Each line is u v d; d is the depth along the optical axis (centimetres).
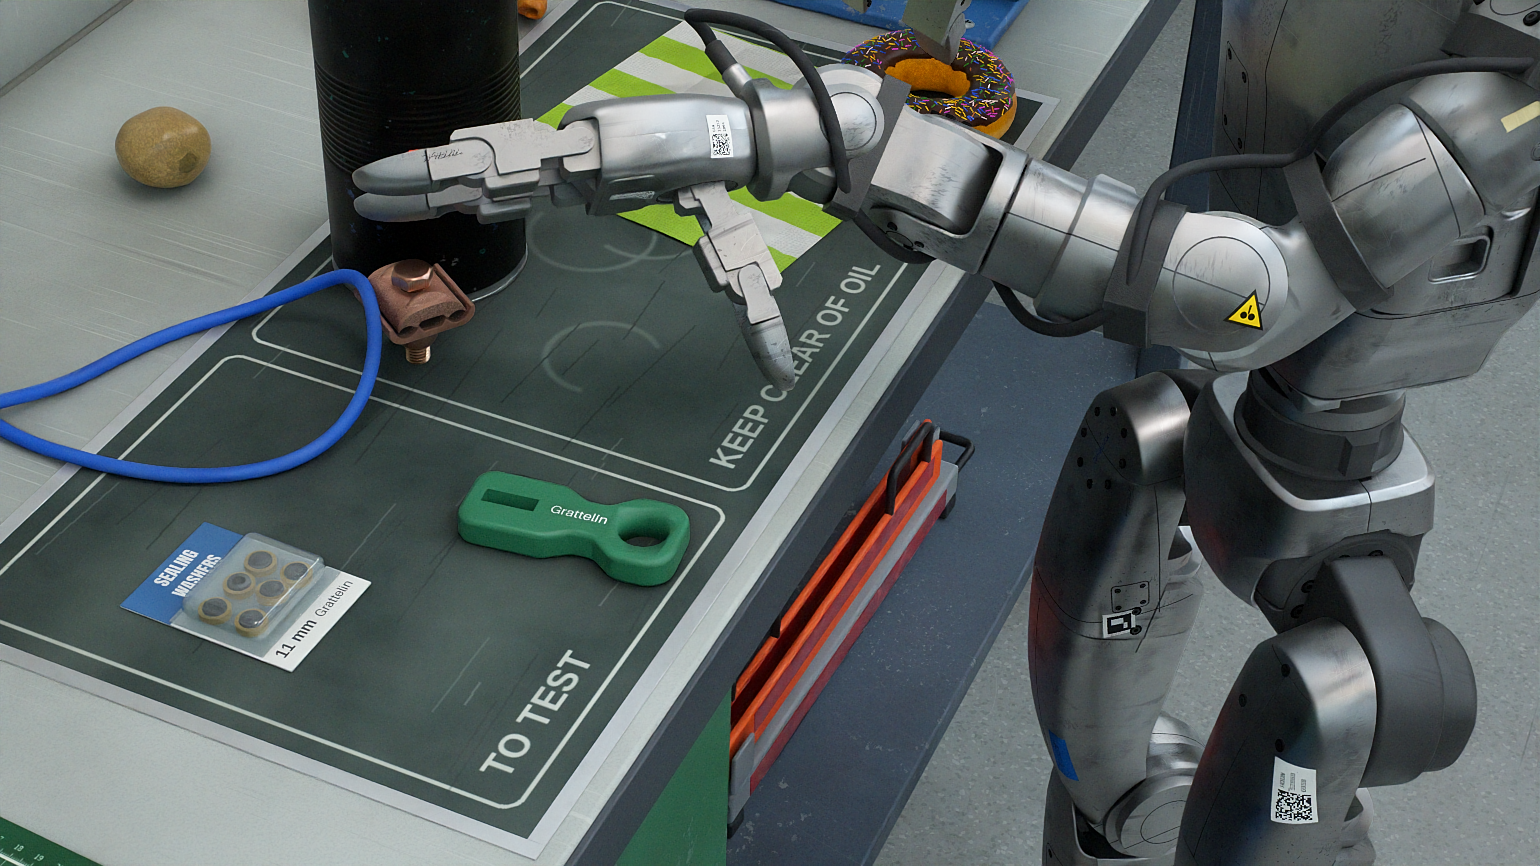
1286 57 119.4
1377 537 137.1
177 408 115.7
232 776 97.6
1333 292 107.7
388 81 114.1
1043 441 216.4
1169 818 170.3
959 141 108.1
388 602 105.8
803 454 114.6
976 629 197.2
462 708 101.0
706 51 110.7
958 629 197.2
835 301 124.3
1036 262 108.0
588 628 104.9
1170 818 170.3
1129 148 305.5
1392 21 112.8
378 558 107.9
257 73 139.7
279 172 131.8
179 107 136.6
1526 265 122.4
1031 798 219.5
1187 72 205.2
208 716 100.1
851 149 107.3
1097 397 153.4
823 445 115.2
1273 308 107.3
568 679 102.5
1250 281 106.7
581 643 104.2
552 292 124.0
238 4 145.8
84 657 102.5
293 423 115.1
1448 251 121.5
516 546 108.0
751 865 177.0
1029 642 164.0
